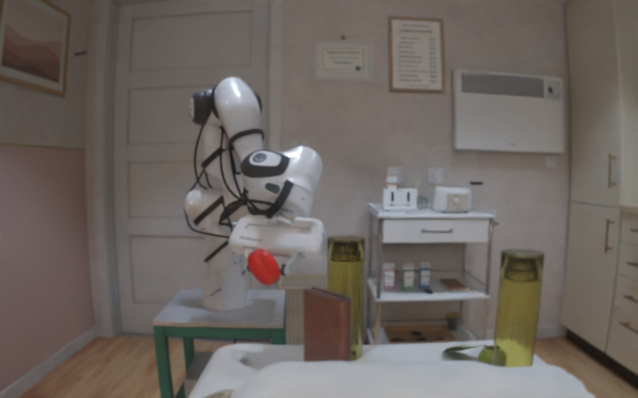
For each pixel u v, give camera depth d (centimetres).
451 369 54.5
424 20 234.8
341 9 236.5
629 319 178.2
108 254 248.5
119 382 194.6
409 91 238.1
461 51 238.0
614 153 194.5
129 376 202.1
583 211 225.2
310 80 239.8
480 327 250.6
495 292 248.9
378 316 203.1
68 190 224.7
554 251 246.9
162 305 258.0
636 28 183.4
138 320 258.8
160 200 254.3
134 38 246.7
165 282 258.2
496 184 243.9
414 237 200.2
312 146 242.6
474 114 232.5
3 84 162.5
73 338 223.8
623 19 183.1
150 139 251.5
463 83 231.1
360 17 236.8
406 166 243.3
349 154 242.9
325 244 89.6
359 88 240.0
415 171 243.5
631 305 177.7
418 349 92.8
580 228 228.2
